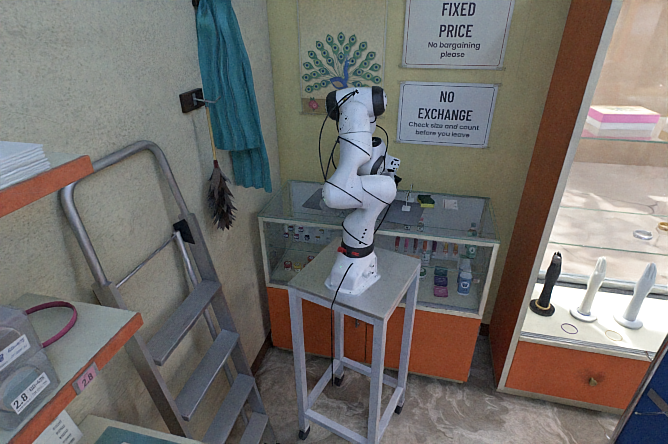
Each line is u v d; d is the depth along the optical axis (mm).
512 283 1993
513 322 1892
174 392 1460
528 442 1889
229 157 1670
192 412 1236
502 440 1898
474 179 2024
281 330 2252
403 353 1813
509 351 1929
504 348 2008
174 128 1288
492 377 2214
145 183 1183
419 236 1748
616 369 1836
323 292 1407
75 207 915
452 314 1909
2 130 772
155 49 1162
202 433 1708
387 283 1449
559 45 1665
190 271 1386
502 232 2126
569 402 2050
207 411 1730
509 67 1747
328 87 1970
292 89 2025
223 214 1521
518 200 2022
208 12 1316
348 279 1388
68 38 888
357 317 1354
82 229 929
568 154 1436
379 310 1322
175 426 1225
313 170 2217
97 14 955
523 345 1897
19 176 538
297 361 1645
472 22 1694
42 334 743
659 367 780
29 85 814
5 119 776
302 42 1897
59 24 863
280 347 2397
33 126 831
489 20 1676
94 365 686
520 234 1945
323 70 1937
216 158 1444
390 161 1818
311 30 1862
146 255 1223
